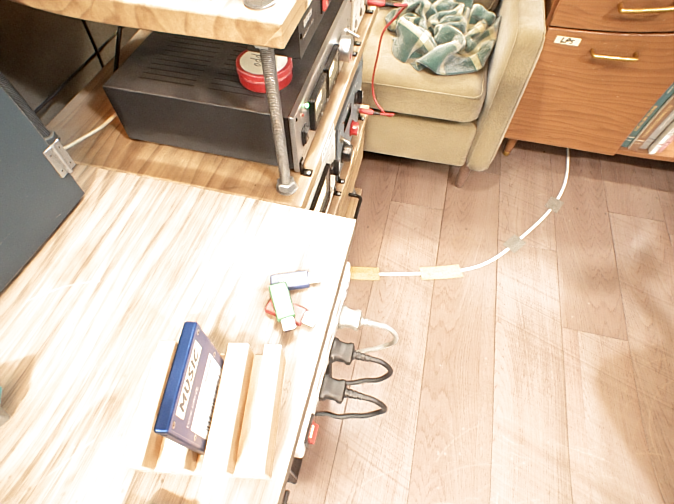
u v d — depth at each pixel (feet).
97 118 2.111
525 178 4.974
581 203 4.760
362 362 3.689
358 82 3.043
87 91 2.236
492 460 3.261
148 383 1.039
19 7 2.314
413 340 3.810
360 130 3.368
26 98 2.403
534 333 3.862
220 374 1.068
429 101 3.759
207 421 0.984
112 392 1.154
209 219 1.501
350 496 3.117
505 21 3.590
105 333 1.252
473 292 4.100
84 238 1.449
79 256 1.406
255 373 1.146
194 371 0.878
